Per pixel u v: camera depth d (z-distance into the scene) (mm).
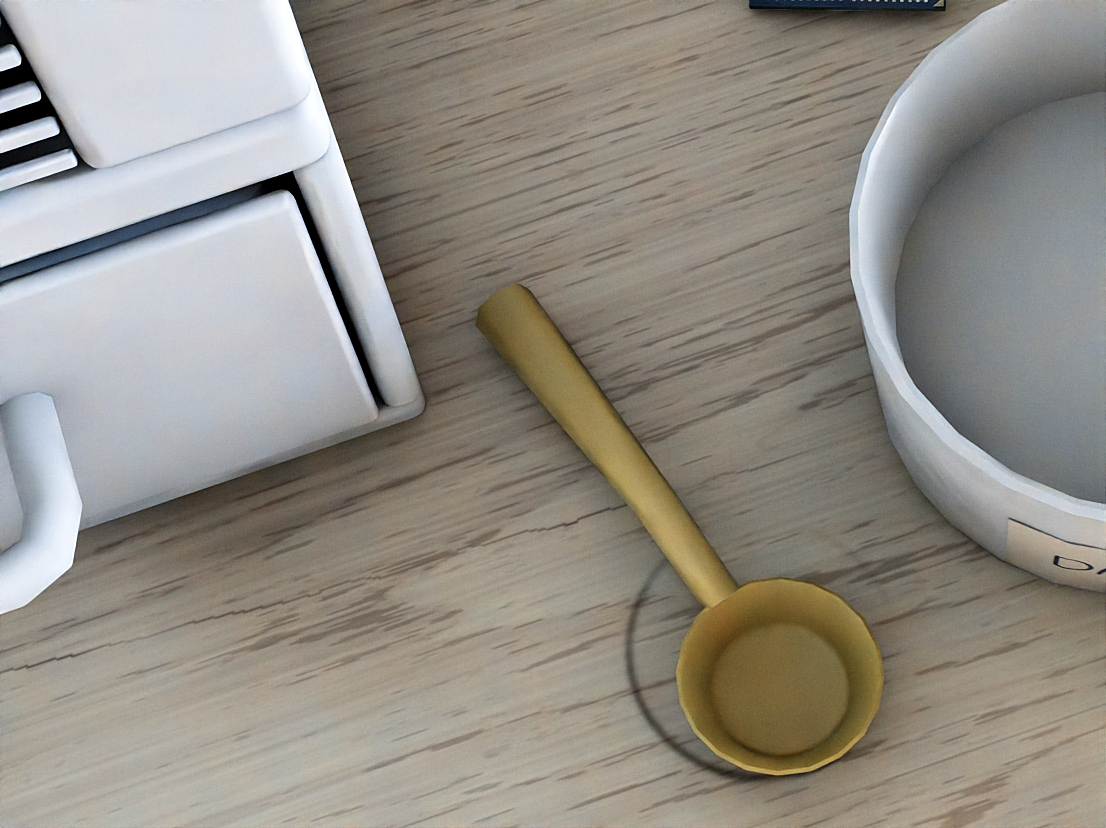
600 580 526
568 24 570
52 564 455
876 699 498
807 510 528
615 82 564
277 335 476
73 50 378
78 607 532
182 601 531
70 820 517
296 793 515
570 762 513
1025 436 498
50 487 459
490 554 529
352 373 501
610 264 550
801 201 551
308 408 509
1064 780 505
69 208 417
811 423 534
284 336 478
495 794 512
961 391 502
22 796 519
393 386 517
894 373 472
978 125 516
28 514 458
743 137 557
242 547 534
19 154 415
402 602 527
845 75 561
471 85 567
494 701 519
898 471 529
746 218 551
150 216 428
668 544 509
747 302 544
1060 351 503
